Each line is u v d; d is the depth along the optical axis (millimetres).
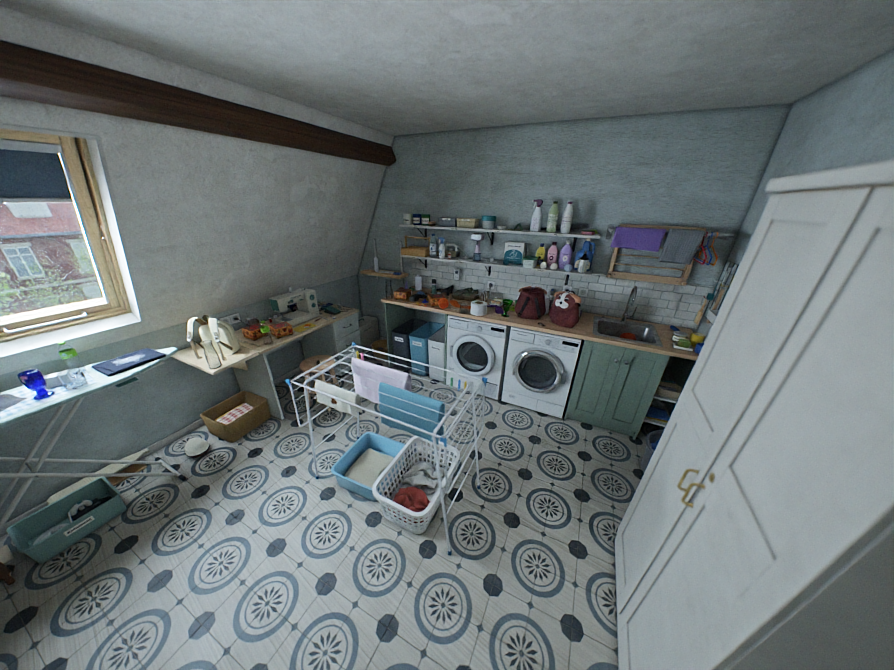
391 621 1406
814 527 541
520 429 2647
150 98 1414
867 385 513
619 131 2253
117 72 1324
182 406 2442
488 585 1550
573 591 1530
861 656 532
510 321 2621
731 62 1351
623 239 2251
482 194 2886
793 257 780
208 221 2043
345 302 3917
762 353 807
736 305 1015
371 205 3405
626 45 1243
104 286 1881
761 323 855
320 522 1841
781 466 662
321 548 1701
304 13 1075
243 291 2632
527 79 1615
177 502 1937
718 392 1003
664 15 1038
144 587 1501
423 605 1466
